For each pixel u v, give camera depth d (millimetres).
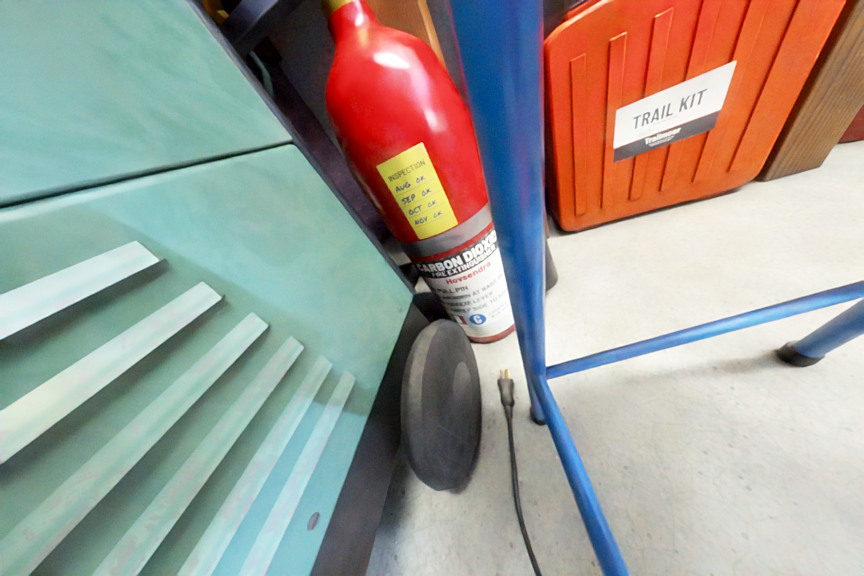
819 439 200
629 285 395
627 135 406
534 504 240
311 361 149
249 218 133
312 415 142
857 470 181
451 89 211
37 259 72
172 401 90
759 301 298
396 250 1011
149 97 104
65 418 71
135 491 79
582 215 529
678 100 365
